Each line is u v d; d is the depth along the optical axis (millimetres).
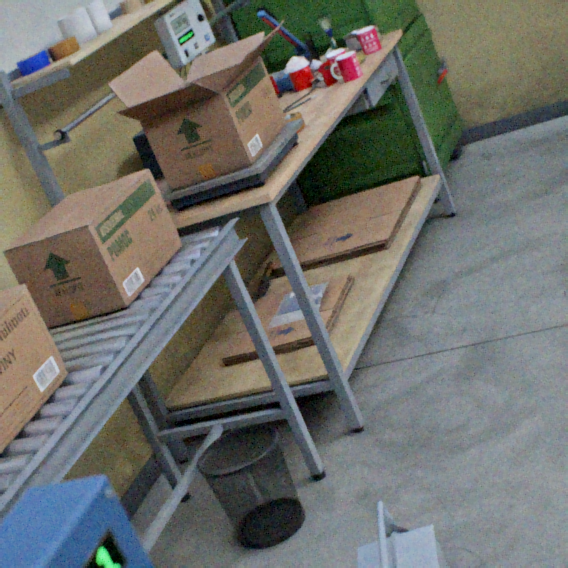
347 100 4178
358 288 4308
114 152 4274
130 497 3915
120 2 4287
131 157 4374
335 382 3708
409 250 4569
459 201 5383
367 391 4020
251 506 3553
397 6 5488
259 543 3377
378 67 4695
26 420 2587
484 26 5808
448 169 5887
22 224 3698
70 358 2915
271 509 3326
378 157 5437
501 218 4965
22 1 3939
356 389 4070
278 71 5397
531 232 4686
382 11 5259
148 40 4673
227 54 3849
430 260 4871
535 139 5742
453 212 5217
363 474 3527
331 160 5528
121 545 1085
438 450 3469
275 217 3497
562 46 5721
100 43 3686
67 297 3103
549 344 3772
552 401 3445
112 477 3857
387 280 4277
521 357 3773
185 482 3382
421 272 4793
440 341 4133
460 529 3060
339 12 5157
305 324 4113
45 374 2682
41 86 3562
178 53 4250
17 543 1030
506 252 4608
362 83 4363
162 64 3820
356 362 4270
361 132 5405
